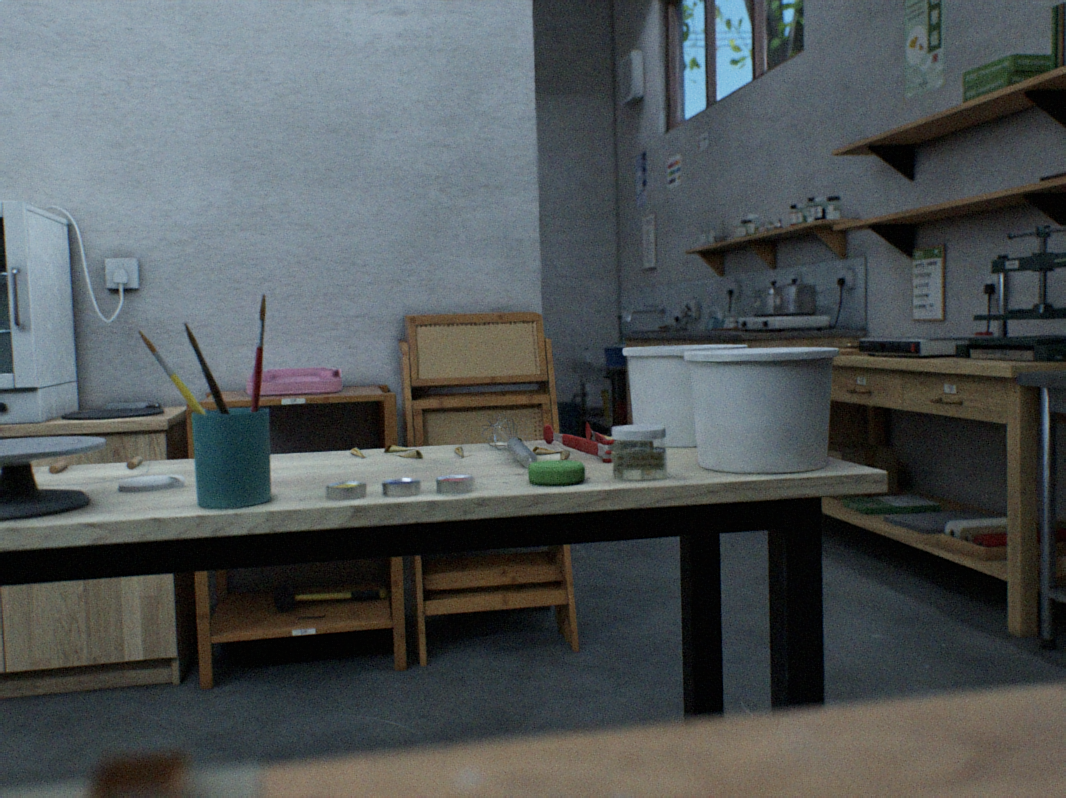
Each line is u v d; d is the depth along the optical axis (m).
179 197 3.084
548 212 8.810
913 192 4.420
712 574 1.592
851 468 1.234
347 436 3.217
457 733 2.380
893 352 3.544
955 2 4.081
